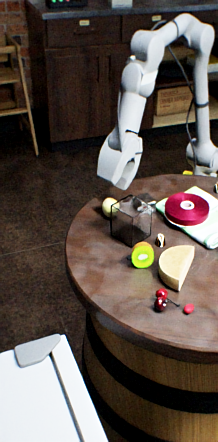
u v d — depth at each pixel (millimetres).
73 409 956
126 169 1335
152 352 1122
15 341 2356
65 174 3687
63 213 3261
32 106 4254
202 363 999
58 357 1057
